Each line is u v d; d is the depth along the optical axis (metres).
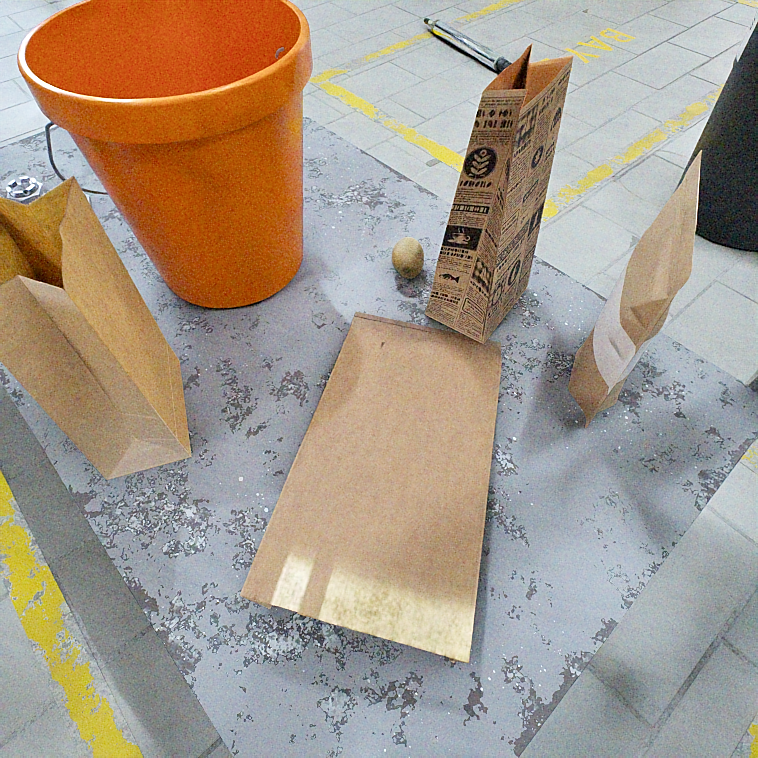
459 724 0.401
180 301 0.664
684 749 0.554
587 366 0.539
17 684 0.591
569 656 0.427
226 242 0.557
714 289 0.953
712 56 1.501
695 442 0.543
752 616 0.630
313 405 0.571
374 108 1.335
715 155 0.948
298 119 0.528
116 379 0.426
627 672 0.596
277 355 0.612
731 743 0.557
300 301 0.663
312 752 0.391
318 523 0.450
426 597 0.417
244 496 0.510
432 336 0.618
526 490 0.512
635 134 1.260
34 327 0.373
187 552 0.478
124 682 0.592
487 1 1.744
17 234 0.425
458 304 0.612
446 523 0.460
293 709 0.407
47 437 0.549
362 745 0.393
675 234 0.429
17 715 0.574
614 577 0.464
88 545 0.683
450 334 0.622
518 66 0.479
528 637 0.436
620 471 0.524
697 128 1.275
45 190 0.802
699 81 1.414
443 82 1.416
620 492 0.511
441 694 0.412
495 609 0.449
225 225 0.537
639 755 0.552
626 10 1.697
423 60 1.493
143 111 0.413
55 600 0.642
